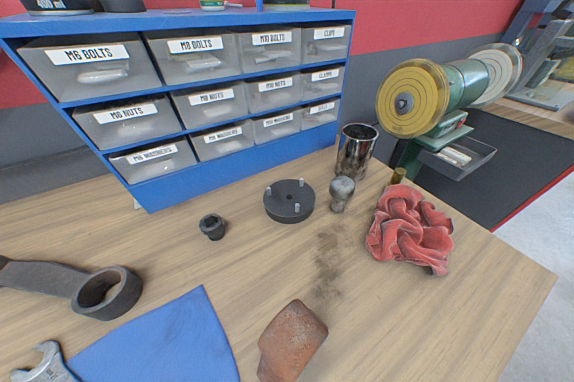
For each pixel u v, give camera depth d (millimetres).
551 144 724
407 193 350
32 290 262
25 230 358
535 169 783
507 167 852
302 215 362
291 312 164
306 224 371
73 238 347
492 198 941
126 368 226
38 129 386
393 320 263
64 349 239
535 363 915
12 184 392
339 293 286
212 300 278
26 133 381
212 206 401
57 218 378
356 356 236
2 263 280
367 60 727
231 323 259
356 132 441
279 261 320
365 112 902
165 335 248
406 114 541
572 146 686
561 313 1061
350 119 875
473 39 1021
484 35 1055
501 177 882
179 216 383
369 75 777
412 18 722
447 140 639
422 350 241
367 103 872
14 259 319
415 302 278
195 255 326
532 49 737
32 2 221
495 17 1009
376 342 246
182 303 273
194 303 273
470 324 260
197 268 311
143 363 229
